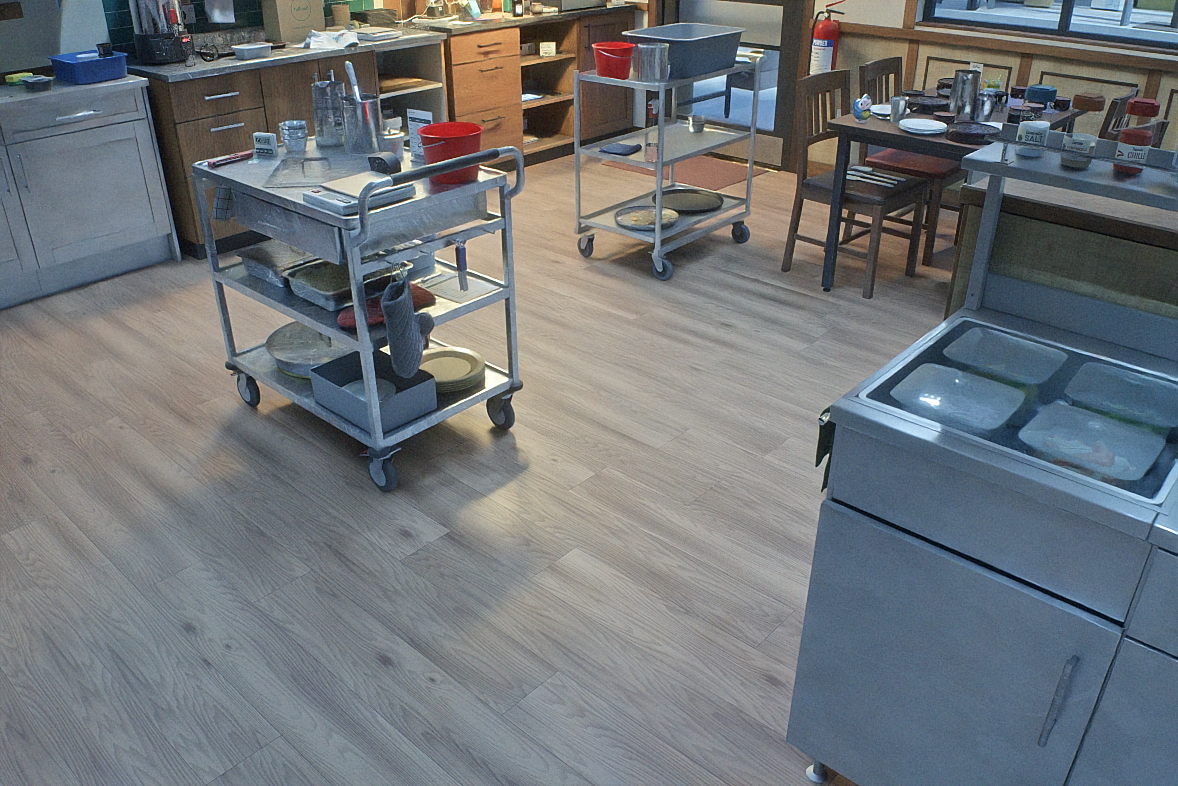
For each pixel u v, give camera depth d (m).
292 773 1.877
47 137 3.866
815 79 4.021
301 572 2.441
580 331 3.757
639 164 4.014
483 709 2.031
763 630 2.245
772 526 2.612
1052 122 3.791
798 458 2.921
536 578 2.421
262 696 2.061
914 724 1.557
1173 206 1.329
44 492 2.763
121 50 4.363
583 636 2.232
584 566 2.463
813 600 1.614
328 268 2.832
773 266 4.389
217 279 2.972
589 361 3.521
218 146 4.321
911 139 3.542
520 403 3.239
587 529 2.605
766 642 2.209
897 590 1.481
